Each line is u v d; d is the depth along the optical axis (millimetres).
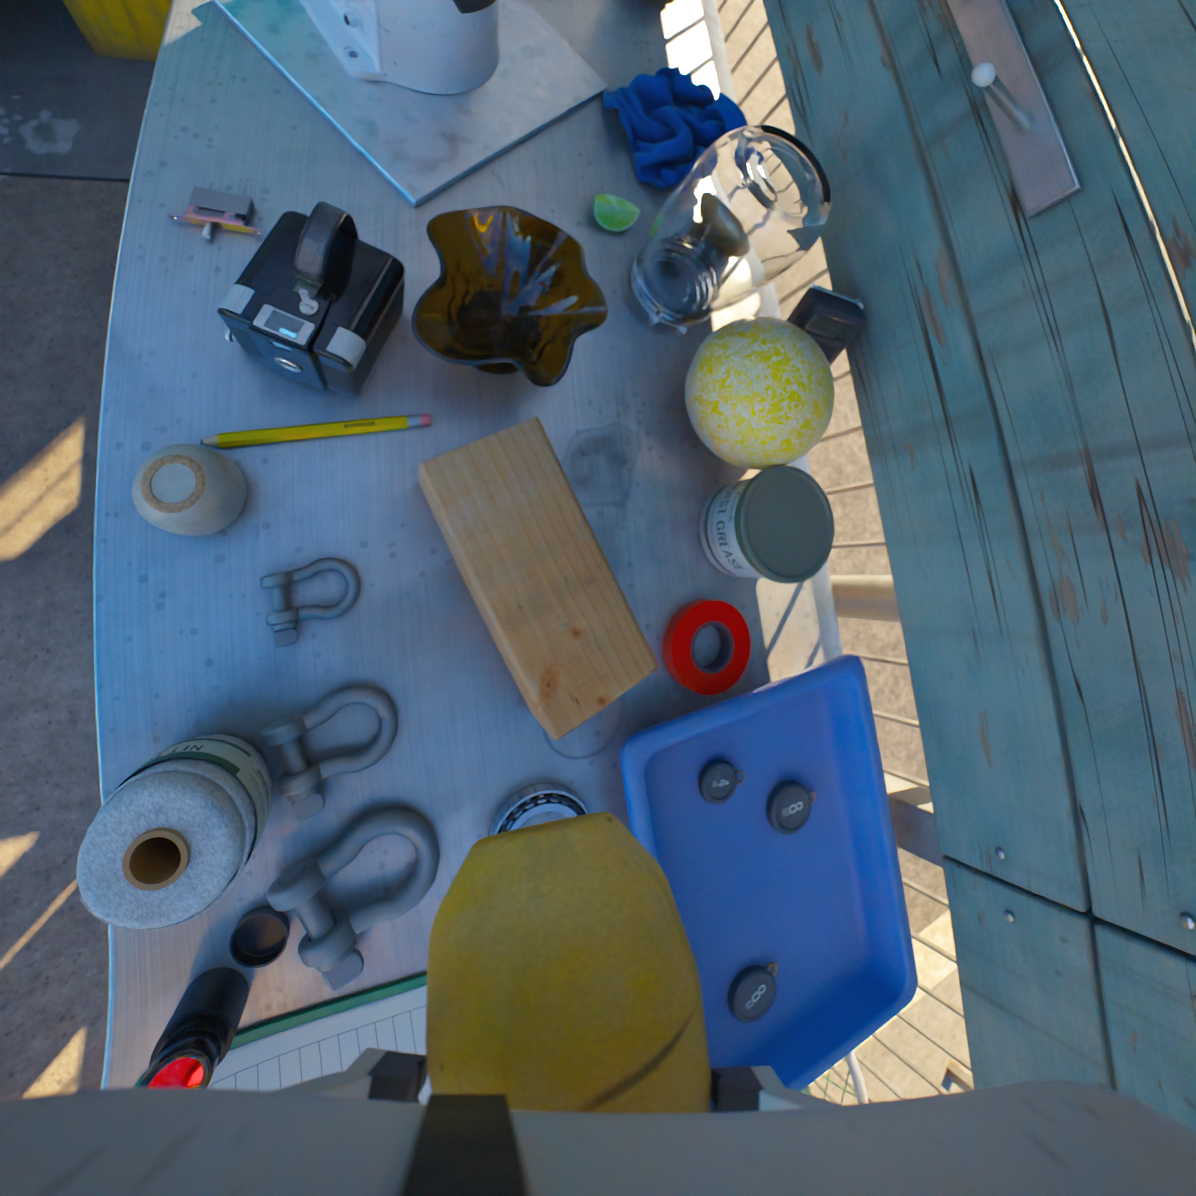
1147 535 343
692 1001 107
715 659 504
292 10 449
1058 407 396
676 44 695
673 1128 70
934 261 487
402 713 375
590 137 588
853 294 576
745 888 455
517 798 387
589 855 118
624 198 589
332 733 350
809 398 460
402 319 446
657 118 618
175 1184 53
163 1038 235
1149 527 342
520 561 362
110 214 1000
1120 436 359
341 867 314
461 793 378
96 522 311
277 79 438
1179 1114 294
